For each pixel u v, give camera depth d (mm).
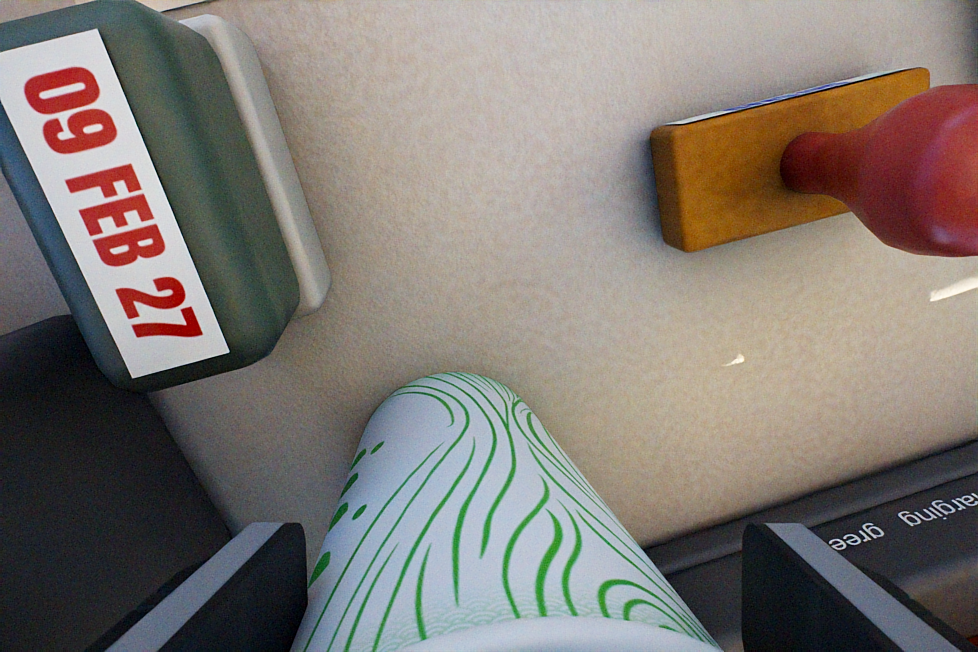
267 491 176
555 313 171
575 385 178
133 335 93
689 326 177
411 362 170
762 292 176
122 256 89
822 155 131
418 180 155
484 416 137
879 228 111
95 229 88
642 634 67
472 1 145
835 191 128
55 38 81
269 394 167
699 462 191
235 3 139
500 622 66
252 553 80
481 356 172
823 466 198
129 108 84
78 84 82
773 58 157
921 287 182
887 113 110
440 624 71
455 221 160
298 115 147
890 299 182
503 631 65
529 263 165
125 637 61
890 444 198
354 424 173
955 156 96
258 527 89
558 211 162
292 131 148
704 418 187
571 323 172
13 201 145
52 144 84
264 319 98
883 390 192
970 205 97
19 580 98
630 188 163
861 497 188
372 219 157
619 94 155
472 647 64
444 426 131
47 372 122
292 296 115
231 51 116
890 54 160
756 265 174
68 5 135
